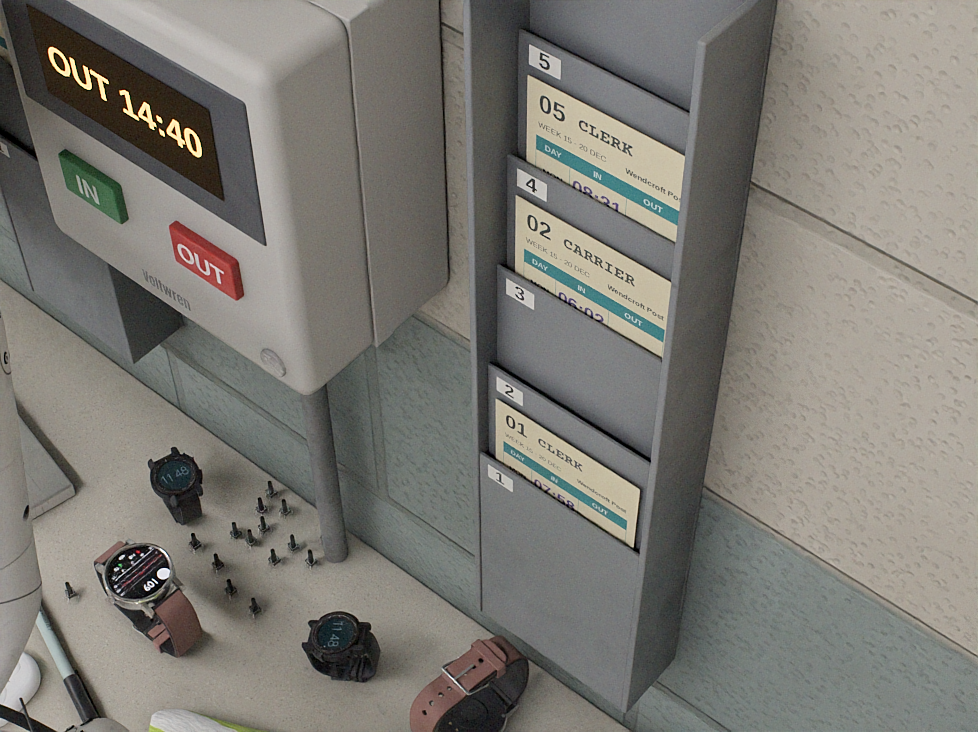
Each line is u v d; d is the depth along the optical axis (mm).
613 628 843
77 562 1095
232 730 982
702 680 909
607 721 1013
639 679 878
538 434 782
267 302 740
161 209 755
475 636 1054
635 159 644
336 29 650
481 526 872
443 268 814
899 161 578
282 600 1074
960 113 545
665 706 959
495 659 966
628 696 879
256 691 1030
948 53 533
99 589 1081
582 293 712
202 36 646
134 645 1052
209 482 1138
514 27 644
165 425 1171
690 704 936
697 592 855
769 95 601
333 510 1047
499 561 883
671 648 897
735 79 575
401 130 721
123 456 1154
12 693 1016
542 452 790
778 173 624
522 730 1009
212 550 1100
